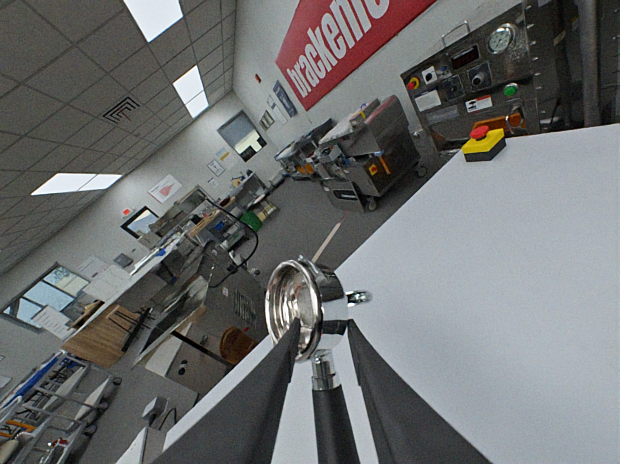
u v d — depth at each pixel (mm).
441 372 322
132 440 2028
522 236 390
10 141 2414
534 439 232
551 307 299
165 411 2027
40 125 2523
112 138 3881
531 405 249
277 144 6865
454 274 418
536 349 279
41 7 1632
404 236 578
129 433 2141
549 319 291
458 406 285
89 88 2574
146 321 4978
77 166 3824
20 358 6082
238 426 62
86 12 1879
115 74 2692
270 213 5057
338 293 141
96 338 3974
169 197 6457
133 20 2250
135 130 4240
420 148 1565
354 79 2522
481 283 376
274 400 76
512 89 926
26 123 2368
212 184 6781
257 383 81
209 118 6323
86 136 3303
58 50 1975
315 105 3555
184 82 4034
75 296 6242
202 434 59
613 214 331
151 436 1174
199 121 6256
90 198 5513
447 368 321
